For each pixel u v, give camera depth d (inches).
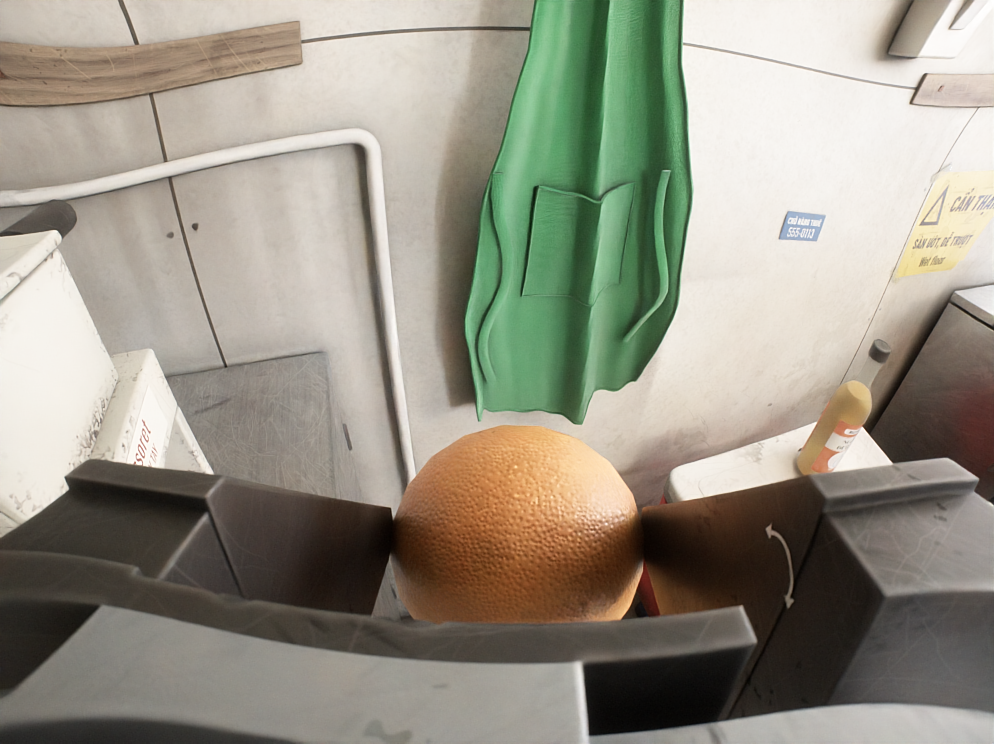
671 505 4.39
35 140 14.65
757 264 29.40
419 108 18.95
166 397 12.30
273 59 15.78
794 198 26.86
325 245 21.52
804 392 40.94
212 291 21.10
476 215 22.69
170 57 14.38
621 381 30.57
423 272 23.79
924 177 28.76
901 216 30.63
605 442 36.18
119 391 10.42
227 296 21.50
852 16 20.06
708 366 34.19
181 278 20.19
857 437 35.26
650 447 38.36
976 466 37.65
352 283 23.08
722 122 22.62
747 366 35.64
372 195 19.90
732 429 40.60
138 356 11.45
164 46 14.09
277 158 18.49
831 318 35.42
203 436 19.79
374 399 27.80
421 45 17.31
